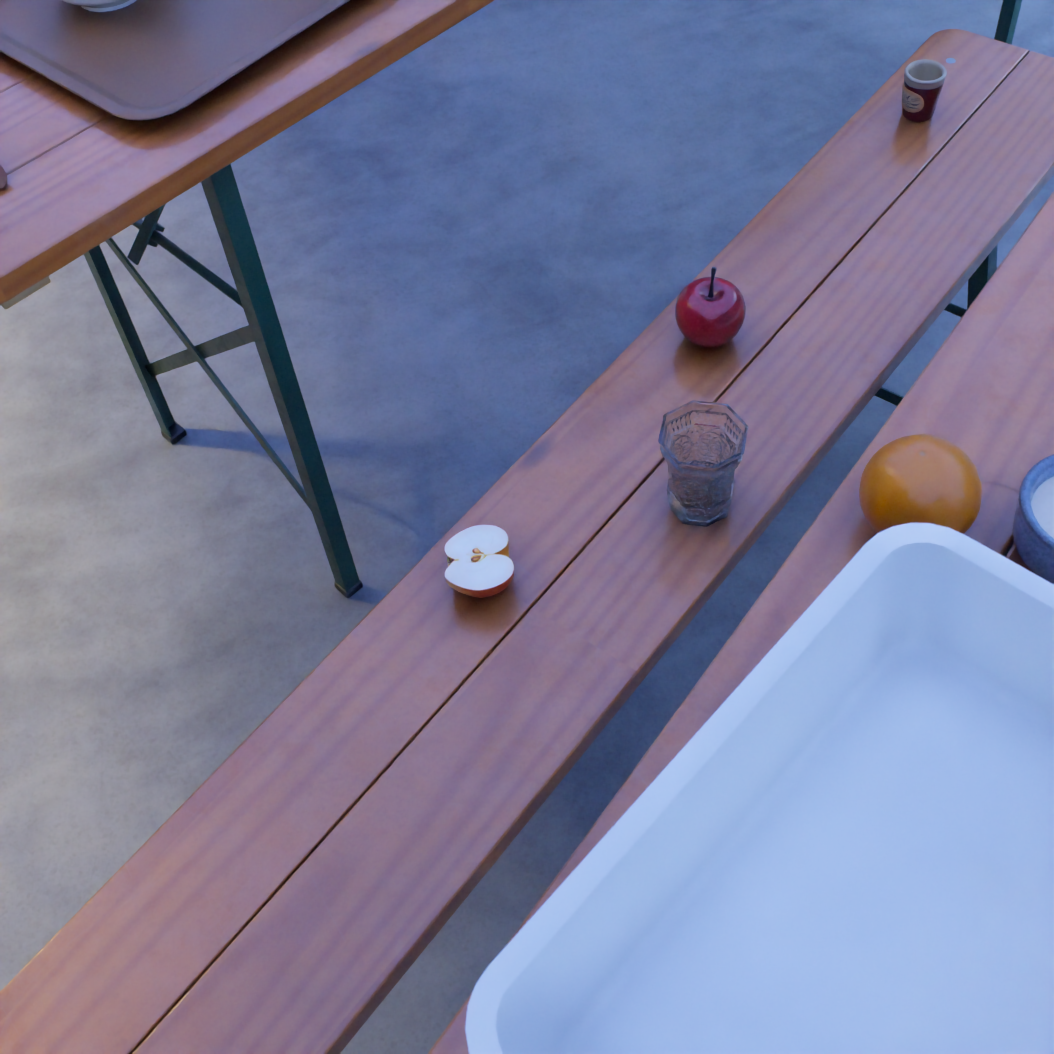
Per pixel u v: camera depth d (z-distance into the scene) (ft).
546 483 4.341
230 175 4.201
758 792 2.495
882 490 2.733
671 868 2.355
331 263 7.472
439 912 3.472
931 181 5.108
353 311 7.209
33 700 5.827
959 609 2.604
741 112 8.005
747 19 8.613
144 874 3.609
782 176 7.599
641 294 7.093
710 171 7.683
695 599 4.010
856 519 2.925
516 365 6.845
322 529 5.651
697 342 4.566
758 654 2.734
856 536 2.897
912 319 4.658
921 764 2.536
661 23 8.671
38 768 5.612
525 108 8.222
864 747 2.569
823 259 4.889
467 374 6.836
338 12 4.403
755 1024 2.266
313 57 4.249
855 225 4.990
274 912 3.510
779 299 4.779
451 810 3.647
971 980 2.280
